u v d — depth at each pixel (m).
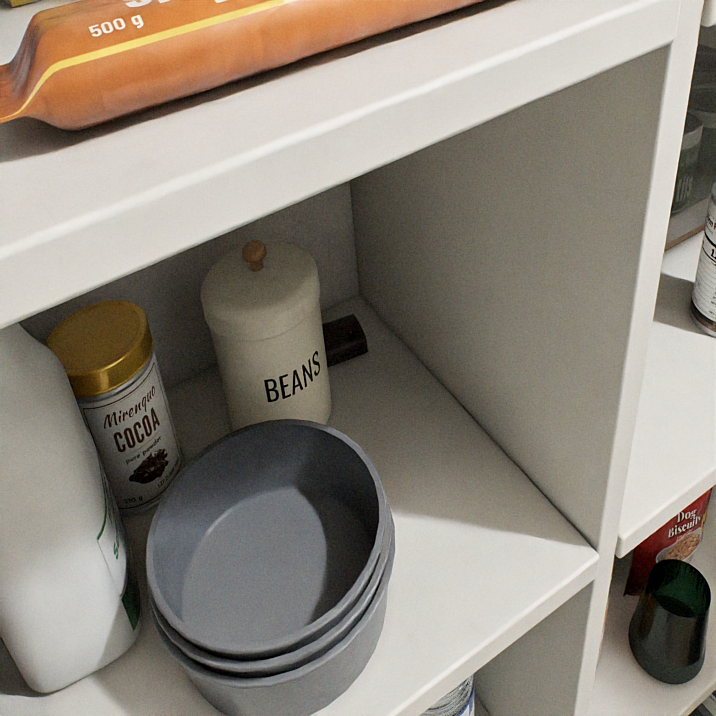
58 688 0.483
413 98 0.268
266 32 0.272
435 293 0.631
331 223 0.737
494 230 0.519
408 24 0.308
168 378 0.709
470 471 0.590
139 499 0.588
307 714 0.454
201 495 0.529
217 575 0.512
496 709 0.802
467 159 0.522
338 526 0.531
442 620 0.496
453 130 0.285
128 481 0.576
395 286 0.702
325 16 0.281
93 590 0.460
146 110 0.281
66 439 0.415
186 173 0.236
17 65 0.280
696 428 0.597
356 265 0.778
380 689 0.466
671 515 0.558
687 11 0.335
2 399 0.392
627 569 0.941
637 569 0.888
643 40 0.322
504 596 0.504
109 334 0.550
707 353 0.660
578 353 0.474
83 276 0.229
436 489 0.580
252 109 0.270
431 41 0.303
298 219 0.714
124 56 0.253
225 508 0.550
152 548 0.467
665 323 0.697
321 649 0.426
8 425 0.391
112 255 0.231
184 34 0.260
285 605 0.489
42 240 0.218
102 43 0.252
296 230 0.718
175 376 0.713
